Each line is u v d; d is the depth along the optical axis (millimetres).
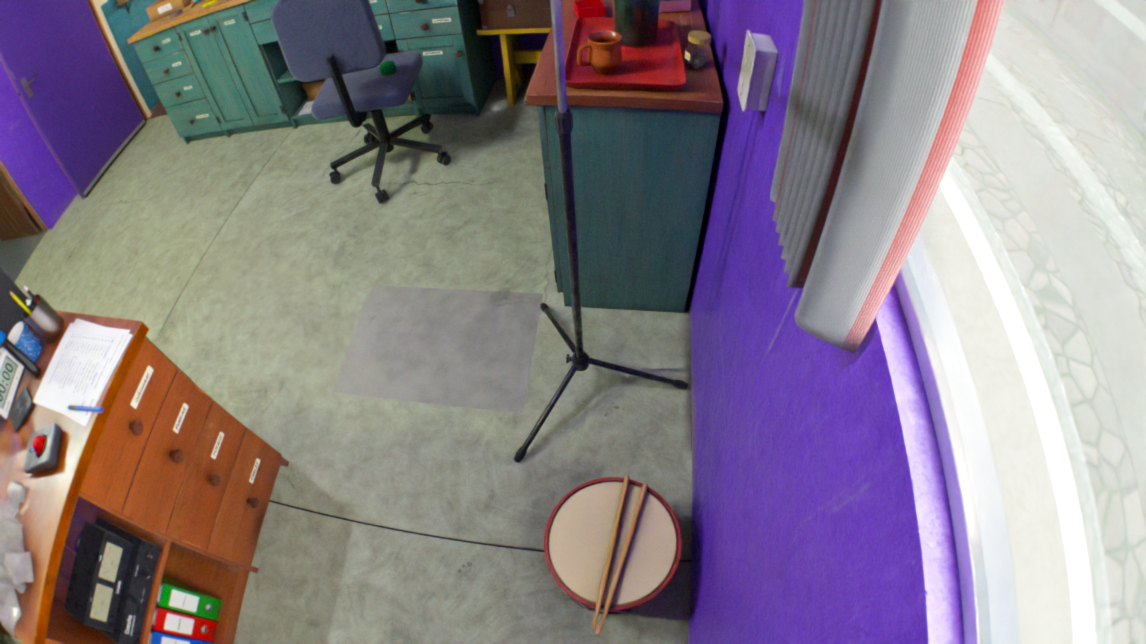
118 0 2349
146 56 2036
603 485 1147
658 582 1008
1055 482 292
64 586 734
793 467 571
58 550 518
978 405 321
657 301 1659
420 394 1540
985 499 277
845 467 427
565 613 1155
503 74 2694
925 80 233
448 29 2057
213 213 2147
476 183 2134
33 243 2218
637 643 1103
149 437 828
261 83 2274
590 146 1196
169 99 2302
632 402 1509
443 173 2188
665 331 1656
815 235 409
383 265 1870
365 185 2173
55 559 505
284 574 1189
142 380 816
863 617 336
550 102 1091
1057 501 283
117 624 660
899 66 237
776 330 695
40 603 436
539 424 1407
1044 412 330
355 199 2117
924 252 415
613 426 1465
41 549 496
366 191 2146
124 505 732
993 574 245
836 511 432
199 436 992
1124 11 3227
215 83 2251
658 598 1170
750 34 706
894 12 217
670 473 1373
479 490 1357
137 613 720
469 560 1239
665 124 1124
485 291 1776
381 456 1417
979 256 438
